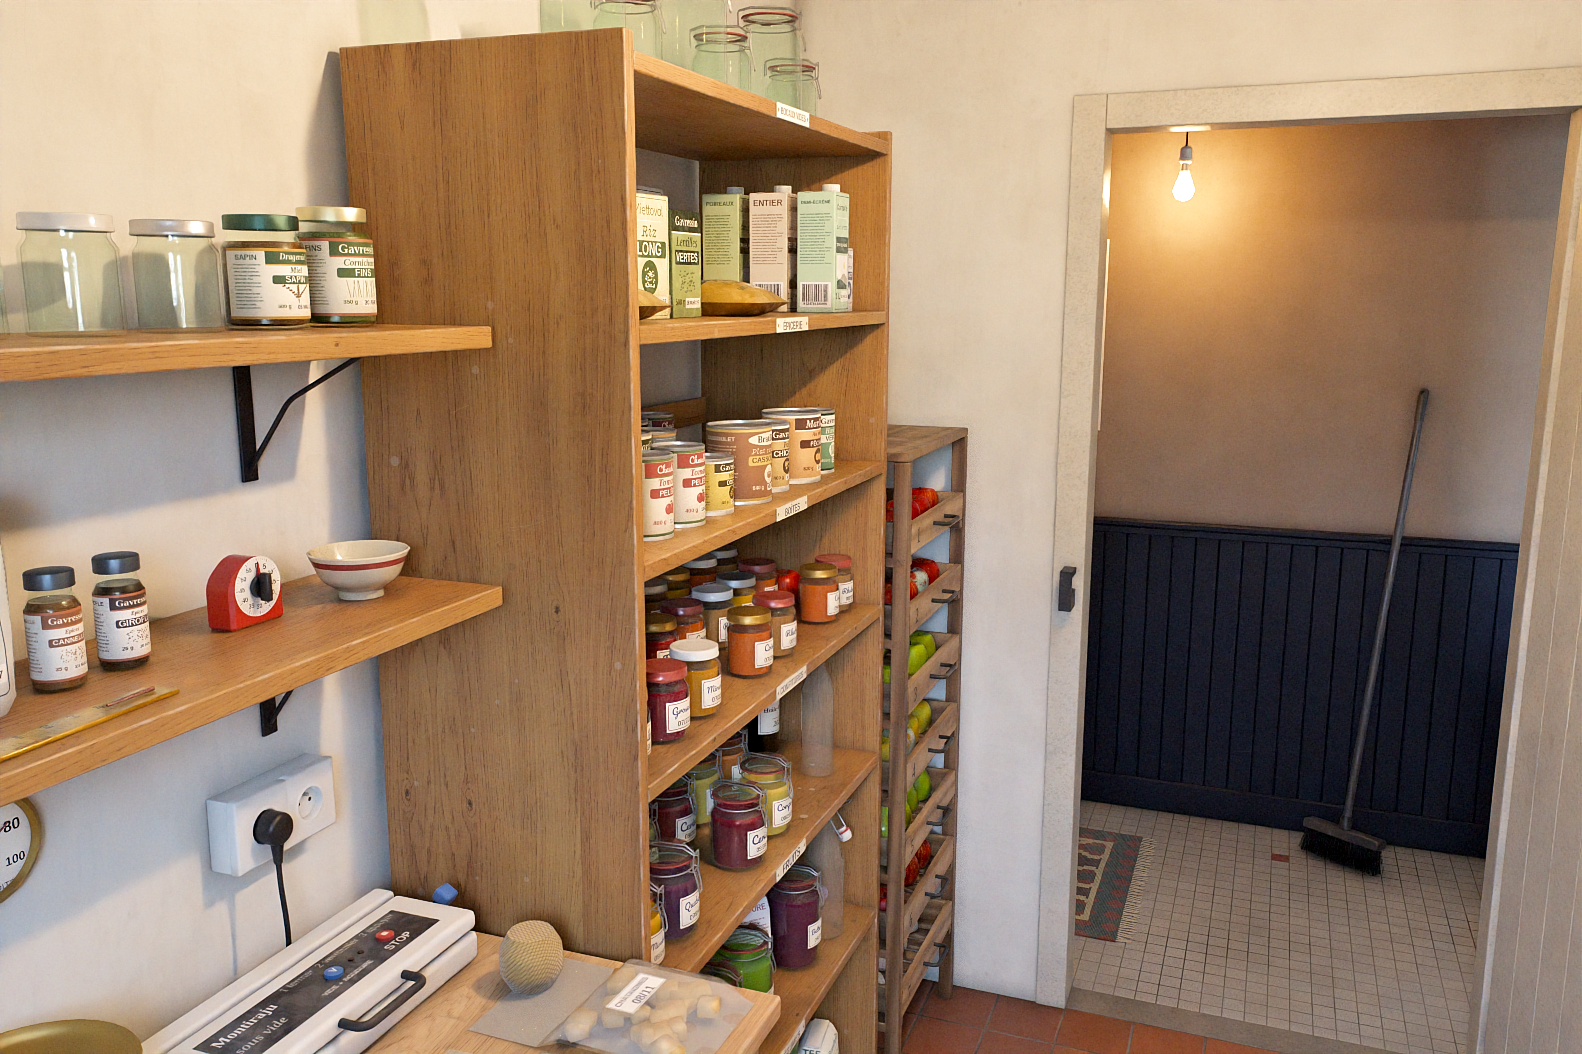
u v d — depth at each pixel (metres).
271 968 1.402
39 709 1.059
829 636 2.240
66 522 1.236
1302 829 4.067
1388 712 3.922
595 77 1.404
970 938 3.134
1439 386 3.737
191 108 1.341
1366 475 3.848
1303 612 3.959
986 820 3.065
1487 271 3.644
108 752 1.000
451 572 1.590
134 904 1.344
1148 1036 2.962
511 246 1.479
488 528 1.559
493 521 1.554
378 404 1.585
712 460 1.820
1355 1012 3.069
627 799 1.555
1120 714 4.221
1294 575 3.950
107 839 1.307
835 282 2.177
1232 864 3.840
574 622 1.538
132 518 1.306
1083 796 4.306
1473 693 3.828
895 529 2.459
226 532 1.423
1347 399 3.830
